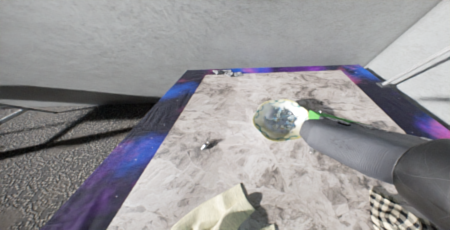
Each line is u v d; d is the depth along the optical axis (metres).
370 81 0.716
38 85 1.030
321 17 0.591
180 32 0.630
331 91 0.640
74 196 0.307
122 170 0.352
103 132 1.214
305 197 0.309
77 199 0.303
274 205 0.297
